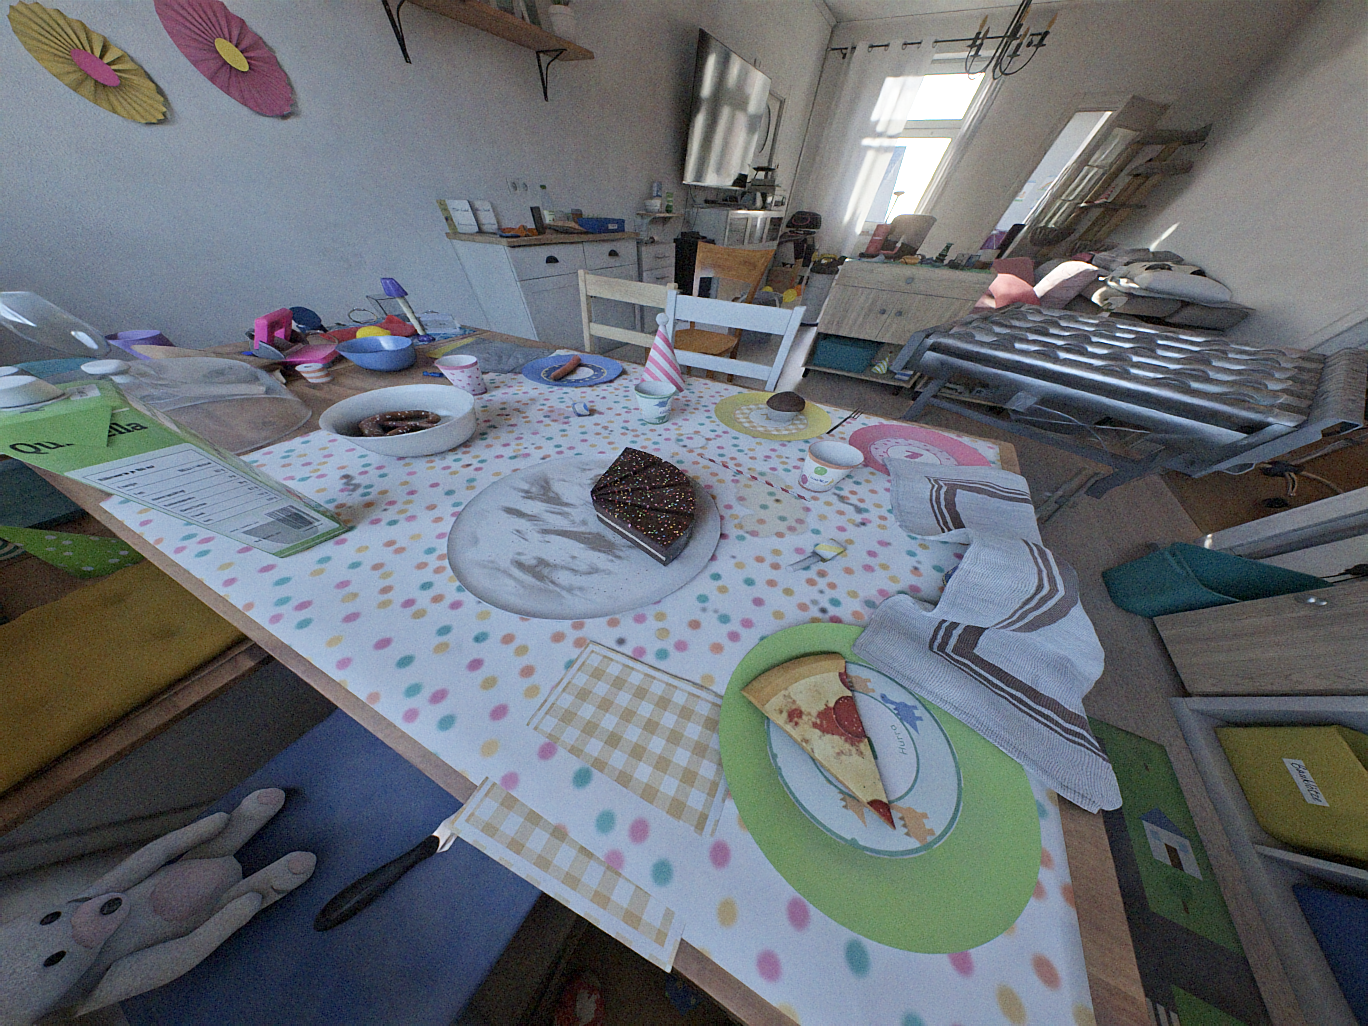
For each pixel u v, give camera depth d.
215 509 0.297
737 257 1.696
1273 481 1.755
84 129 0.947
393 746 0.248
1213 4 2.807
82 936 0.255
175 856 0.339
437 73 1.443
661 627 0.325
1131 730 0.863
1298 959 0.586
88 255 1.038
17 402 0.210
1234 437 0.818
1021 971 0.185
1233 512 1.548
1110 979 0.185
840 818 0.227
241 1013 0.306
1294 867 0.662
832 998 0.174
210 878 0.333
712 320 0.985
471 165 1.695
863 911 0.192
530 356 0.833
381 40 1.282
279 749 0.648
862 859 0.212
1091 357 1.019
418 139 1.496
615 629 0.321
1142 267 2.283
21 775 0.403
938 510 0.465
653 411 0.580
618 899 0.197
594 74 1.947
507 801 0.226
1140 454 1.905
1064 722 0.275
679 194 3.002
